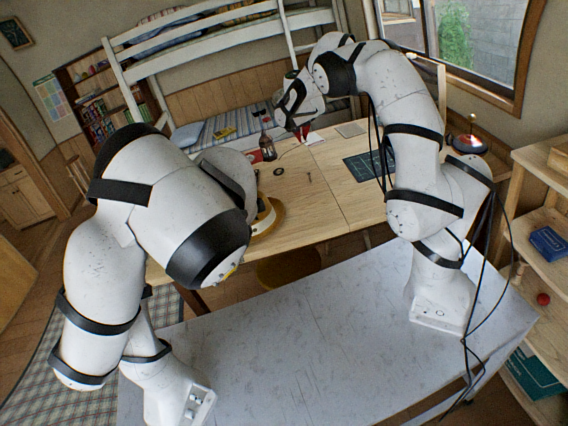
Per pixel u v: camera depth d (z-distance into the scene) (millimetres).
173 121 3592
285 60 3396
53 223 3422
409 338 661
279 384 650
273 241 1081
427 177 483
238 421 589
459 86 1247
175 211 286
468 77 1202
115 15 2708
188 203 292
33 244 3122
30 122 2928
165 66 2345
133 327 488
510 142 1026
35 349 1777
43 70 2841
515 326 580
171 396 561
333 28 2801
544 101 786
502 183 1153
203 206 298
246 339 771
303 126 1211
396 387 574
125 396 674
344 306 785
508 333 574
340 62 553
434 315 668
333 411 568
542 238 746
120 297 301
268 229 1136
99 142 3345
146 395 571
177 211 286
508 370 964
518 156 697
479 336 599
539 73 771
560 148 589
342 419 548
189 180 306
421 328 671
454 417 999
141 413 629
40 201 3313
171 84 3328
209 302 1881
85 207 3497
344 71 553
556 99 743
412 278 684
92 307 295
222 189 368
